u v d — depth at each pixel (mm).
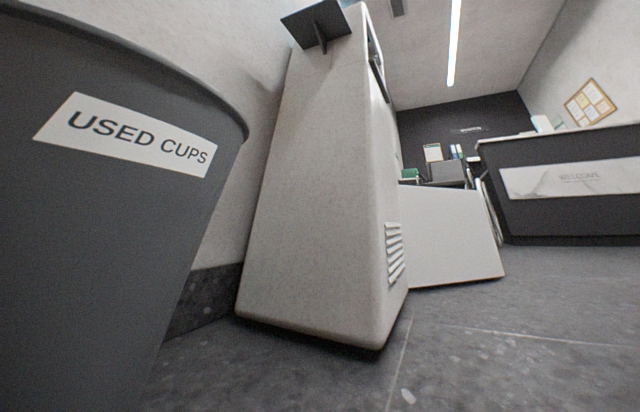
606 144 1792
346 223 377
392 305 352
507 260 1055
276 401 208
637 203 1535
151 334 124
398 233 528
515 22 2663
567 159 1855
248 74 609
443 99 4351
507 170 1996
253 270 400
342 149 462
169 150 135
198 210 160
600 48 2072
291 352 294
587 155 1809
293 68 711
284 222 427
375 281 317
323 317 316
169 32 416
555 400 204
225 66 535
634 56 1757
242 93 573
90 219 98
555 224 1672
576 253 1235
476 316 416
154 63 132
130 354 110
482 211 804
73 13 289
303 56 724
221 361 268
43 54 99
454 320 400
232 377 240
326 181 437
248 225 509
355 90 539
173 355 274
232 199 482
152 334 125
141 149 121
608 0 1882
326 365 268
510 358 279
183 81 147
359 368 263
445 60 3315
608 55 2000
